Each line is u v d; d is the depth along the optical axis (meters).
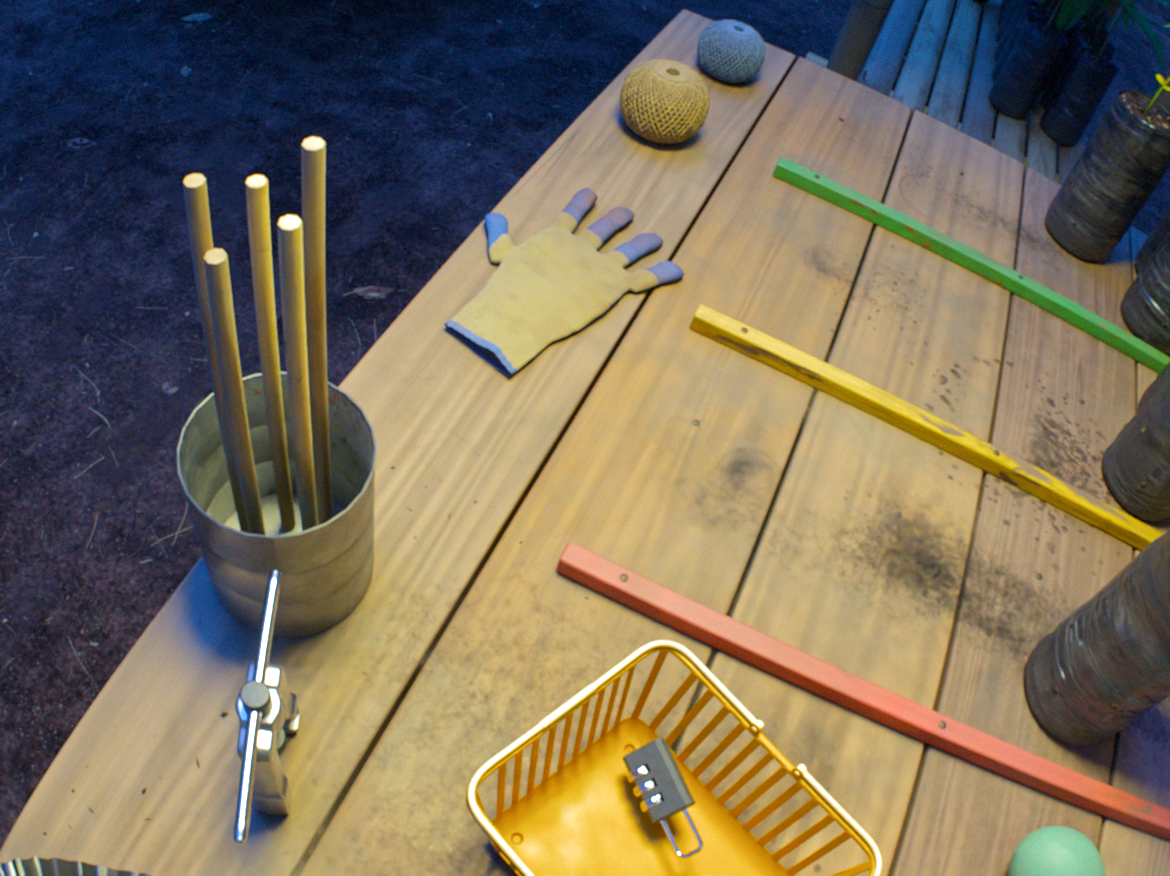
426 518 0.585
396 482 0.596
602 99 0.910
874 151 0.965
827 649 0.589
